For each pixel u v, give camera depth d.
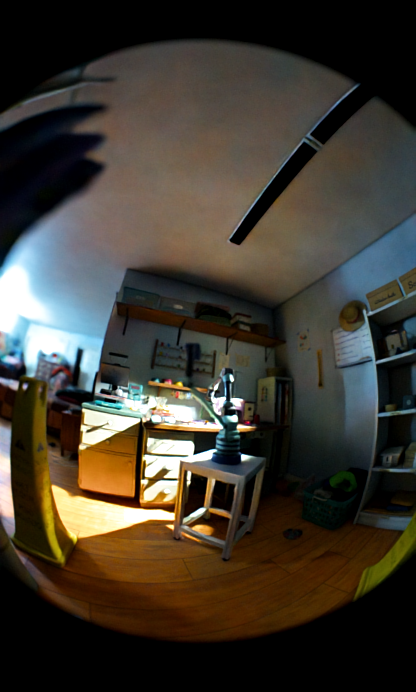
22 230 0.161
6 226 0.089
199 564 0.468
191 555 0.545
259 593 0.203
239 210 1.307
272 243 1.600
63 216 1.290
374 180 0.590
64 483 0.994
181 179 1.067
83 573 0.204
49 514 0.375
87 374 4.891
